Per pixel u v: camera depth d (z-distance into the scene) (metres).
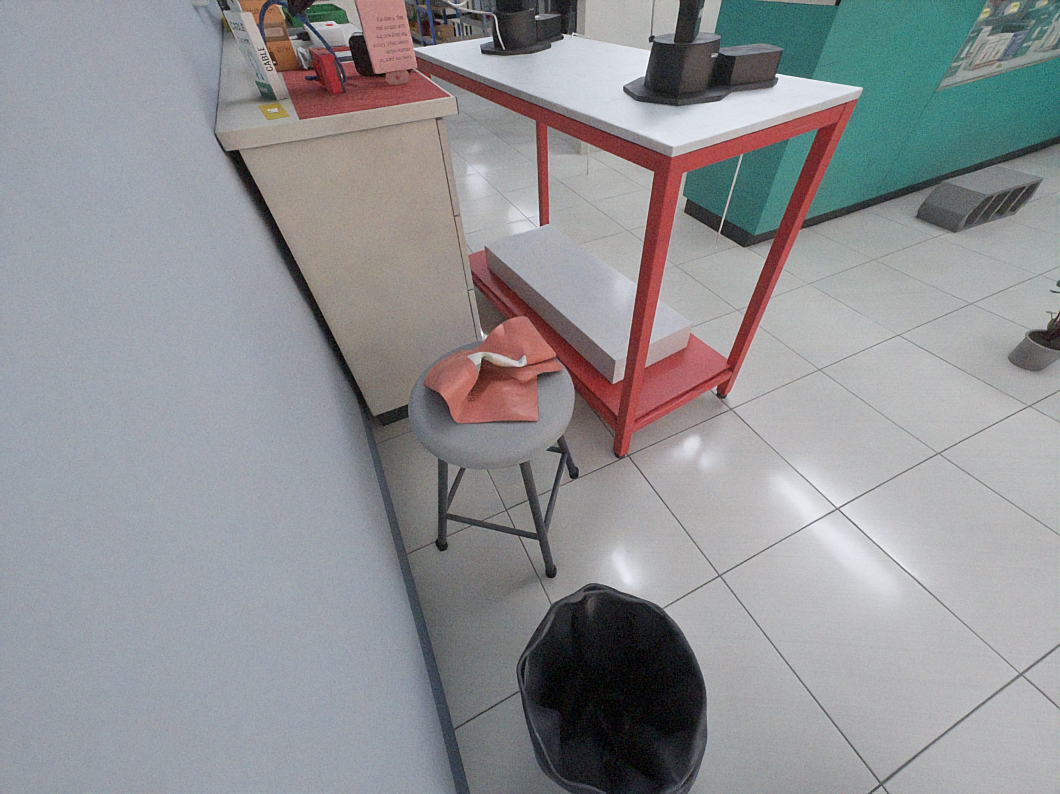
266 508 0.393
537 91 0.928
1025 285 1.807
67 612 0.180
